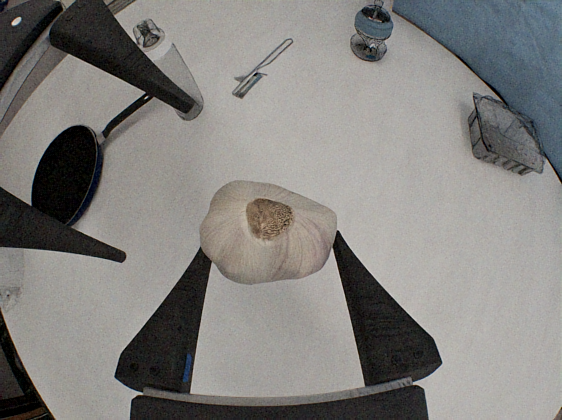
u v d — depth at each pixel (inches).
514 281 12.43
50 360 13.03
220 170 15.91
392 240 14.09
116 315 13.97
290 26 19.10
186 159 16.30
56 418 11.29
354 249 14.15
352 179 15.18
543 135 13.92
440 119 15.89
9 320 13.98
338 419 2.29
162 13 21.67
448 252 13.58
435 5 15.16
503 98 17.12
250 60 18.19
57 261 15.19
